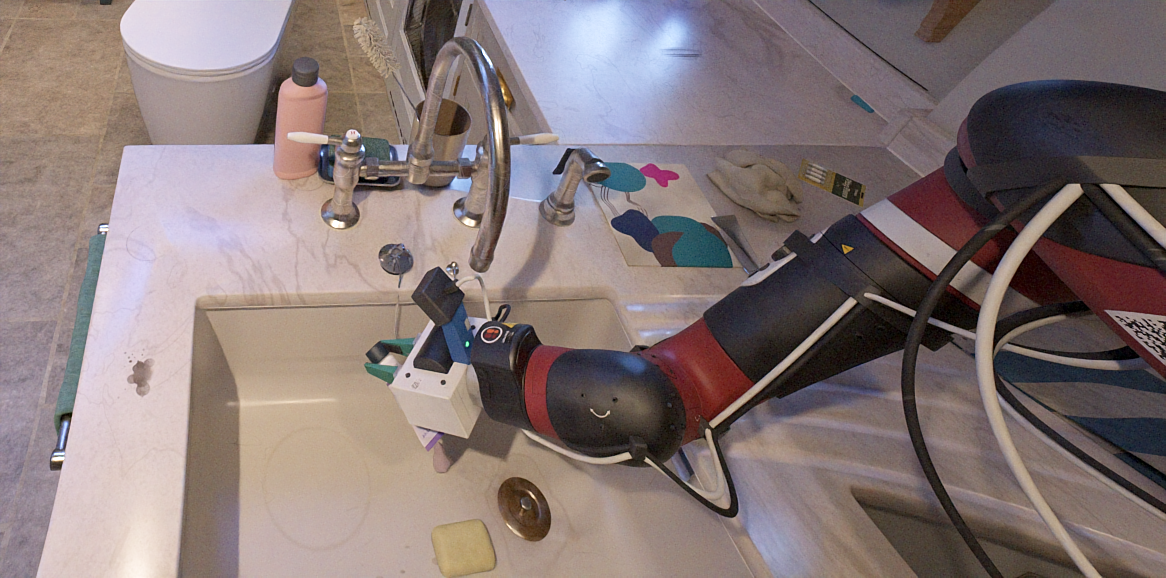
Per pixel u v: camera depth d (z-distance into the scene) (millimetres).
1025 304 645
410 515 951
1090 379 965
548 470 1010
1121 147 512
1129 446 910
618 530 954
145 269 948
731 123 1289
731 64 1442
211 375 1033
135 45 1927
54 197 2163
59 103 2503
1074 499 869
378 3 2847
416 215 1058
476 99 1684
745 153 1153
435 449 1003
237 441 1006
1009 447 512
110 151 2334
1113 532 857
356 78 2740
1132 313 500
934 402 911
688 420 693
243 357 1024
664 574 902
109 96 2551
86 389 813
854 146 1264
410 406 784
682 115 1298
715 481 794
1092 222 506
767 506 786
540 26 1504
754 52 1484
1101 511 868
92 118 2453
